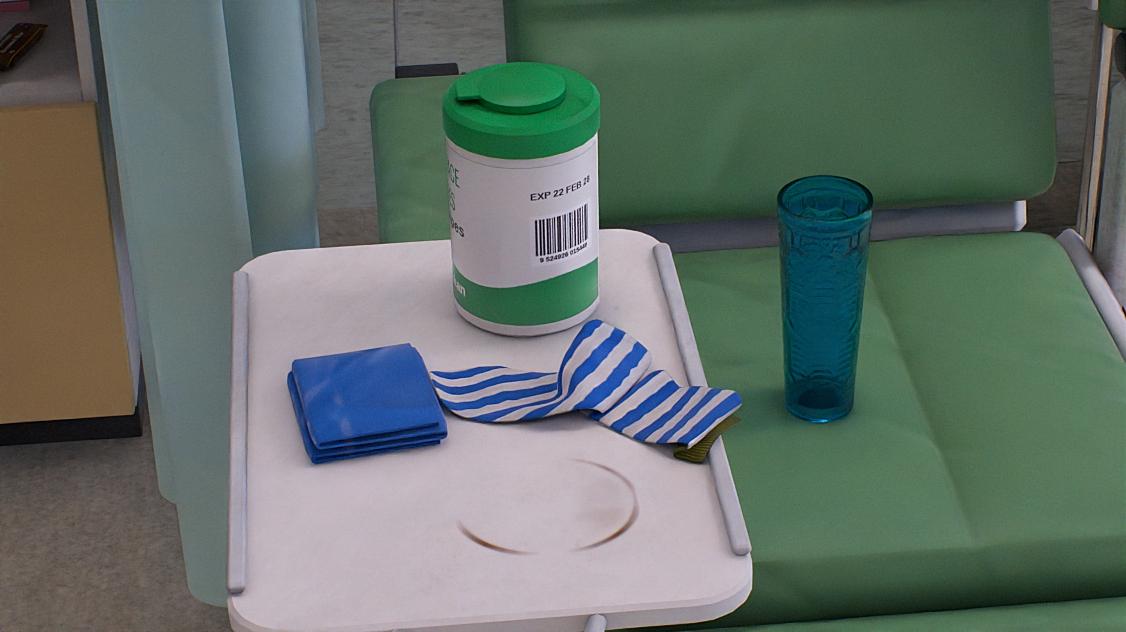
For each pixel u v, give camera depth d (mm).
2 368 3057
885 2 2457
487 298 1792
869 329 2353
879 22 2448
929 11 2453
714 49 2435
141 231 2175
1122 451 2178
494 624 1538
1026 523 2105
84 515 3058
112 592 2929
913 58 2451
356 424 1680
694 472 1660
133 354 3130
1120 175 2480
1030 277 2426
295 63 2203
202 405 2248
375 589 1561
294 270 1891
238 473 1655
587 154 1754
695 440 1664
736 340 2336
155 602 2911
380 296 1857
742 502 2124
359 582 1567
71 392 3084
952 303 2382
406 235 2083
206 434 2265
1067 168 3557
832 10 2449
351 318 1831
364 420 1684
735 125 2444
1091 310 2392
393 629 1533
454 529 1612
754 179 2455
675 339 1799
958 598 2107
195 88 2082
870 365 2301
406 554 1591
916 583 2095
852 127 2454
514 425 1711
